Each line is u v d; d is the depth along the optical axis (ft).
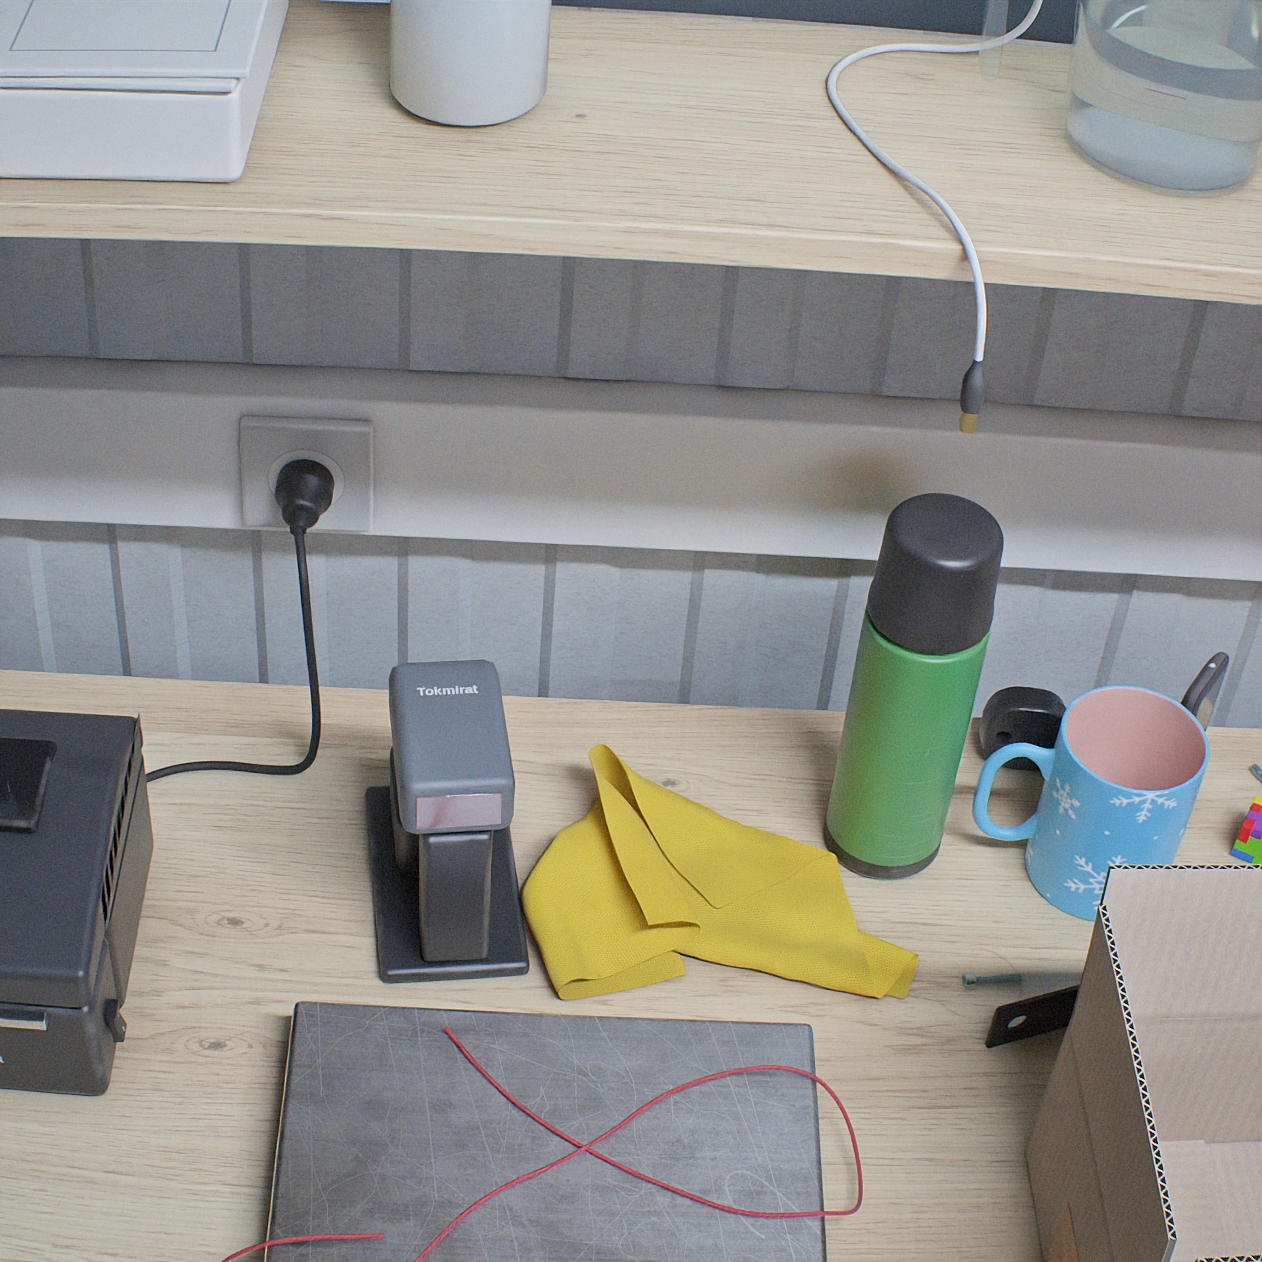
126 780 4.290
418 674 4.330
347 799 4.815
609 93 3.568
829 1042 4.398
